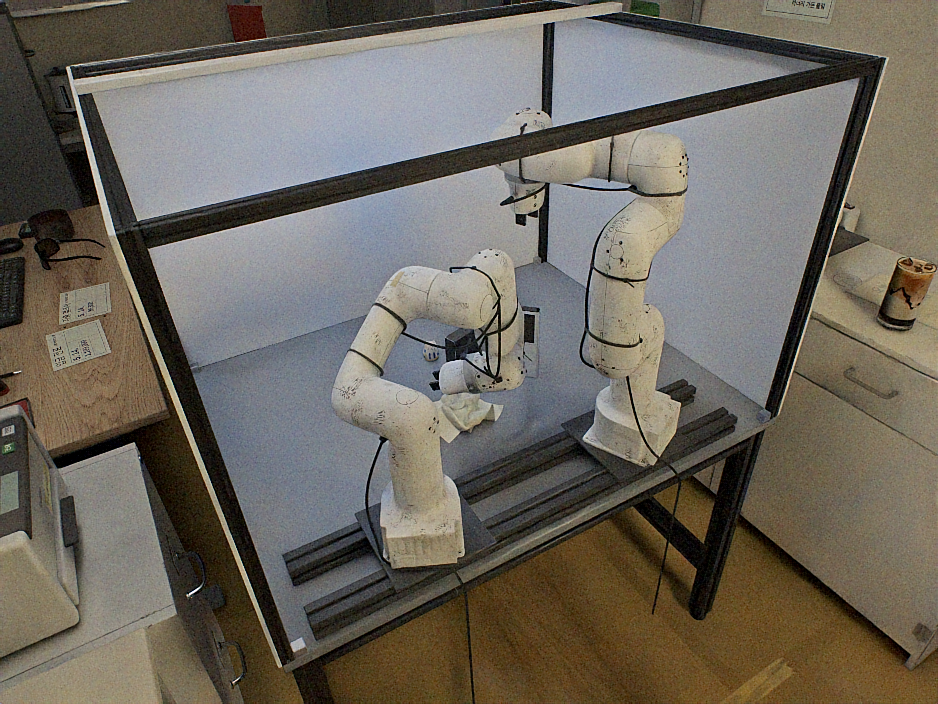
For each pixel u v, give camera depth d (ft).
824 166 3.544
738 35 3.677
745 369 4.521
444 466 4.164
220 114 4.336
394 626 3.476
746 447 4.502
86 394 4.844
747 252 4.187
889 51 5.152
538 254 6.320
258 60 3.516
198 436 2.271
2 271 6.442
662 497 6.891
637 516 6.701
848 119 3.283
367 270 5.483
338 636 3.242
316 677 3.360
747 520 6.585
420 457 3.102
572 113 5.292
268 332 5.314
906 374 4.444
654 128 4.555
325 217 5.063
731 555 6.266
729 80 3.898
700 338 4.816
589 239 5.631
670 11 6.835
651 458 3.859
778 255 3.987
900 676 5.253
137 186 4.304
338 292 5.450
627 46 4.532
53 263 6.667
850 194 5.807
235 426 4.570
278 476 4.157
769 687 5.228
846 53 3.196
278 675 5.499
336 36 4.402
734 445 4.423
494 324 3.600
